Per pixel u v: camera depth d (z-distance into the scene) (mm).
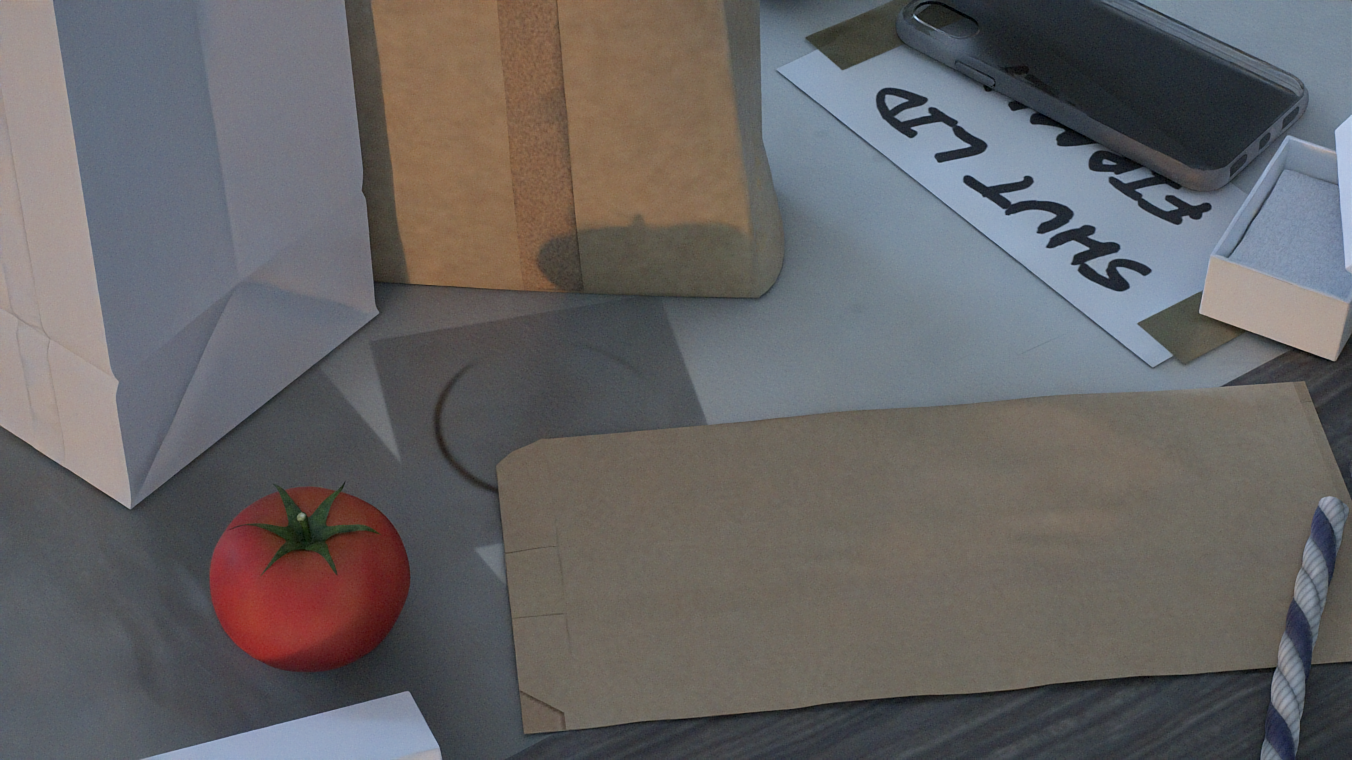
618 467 906
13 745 826
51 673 846
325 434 919
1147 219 998
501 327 956
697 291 964
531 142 909
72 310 846
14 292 863
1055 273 977
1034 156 1023
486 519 893
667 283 960
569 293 969
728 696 839
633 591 869
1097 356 949
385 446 916
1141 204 1004
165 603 866
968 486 901
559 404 930
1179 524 890
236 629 821
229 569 820
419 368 942
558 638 855
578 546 881
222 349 895
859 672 845
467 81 895
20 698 839
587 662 849
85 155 798
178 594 869
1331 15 1087
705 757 824
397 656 852
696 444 913
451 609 866
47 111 792
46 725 832
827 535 885
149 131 821
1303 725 835
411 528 890
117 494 893
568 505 894
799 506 894
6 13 777
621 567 875
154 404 878
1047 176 1015
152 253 845
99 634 857
